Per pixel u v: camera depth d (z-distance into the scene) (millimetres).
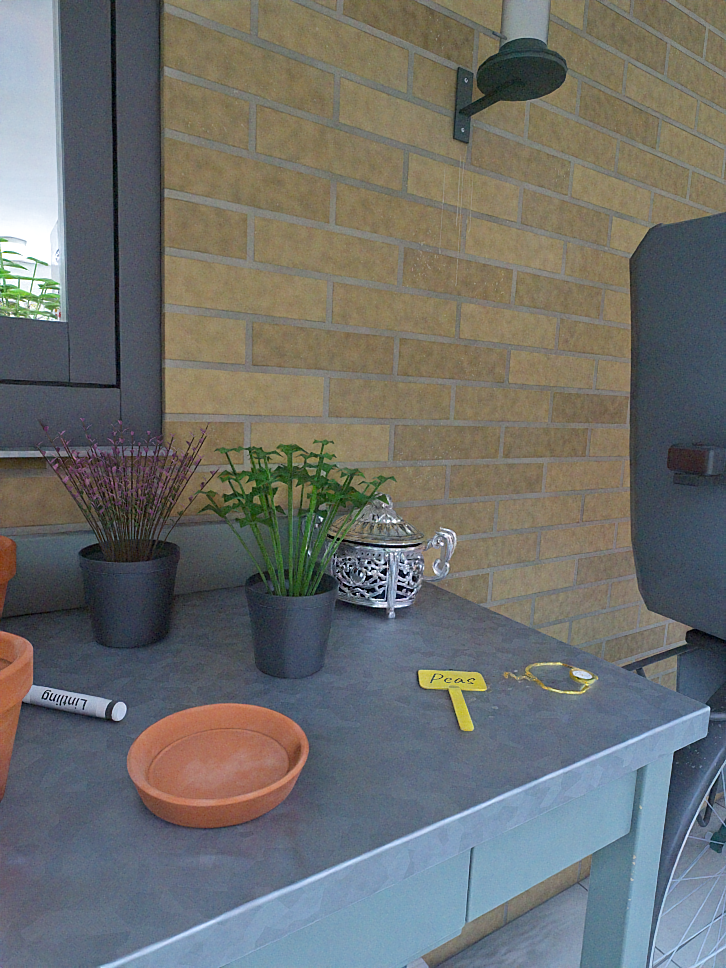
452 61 909
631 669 858
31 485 695
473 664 613
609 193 1133
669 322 772
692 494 821
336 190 841
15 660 365
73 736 457
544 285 1079
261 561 837
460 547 1065
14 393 685
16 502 689
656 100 1164
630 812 547
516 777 430
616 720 515
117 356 751
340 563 741
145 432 767
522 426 1102
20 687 361
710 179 1292
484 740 476
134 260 731
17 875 325
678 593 892
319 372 868
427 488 1005
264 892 321
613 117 1109
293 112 792
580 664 624
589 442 1209
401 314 928
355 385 903
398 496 976
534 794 427
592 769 461
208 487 806
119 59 692
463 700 532
